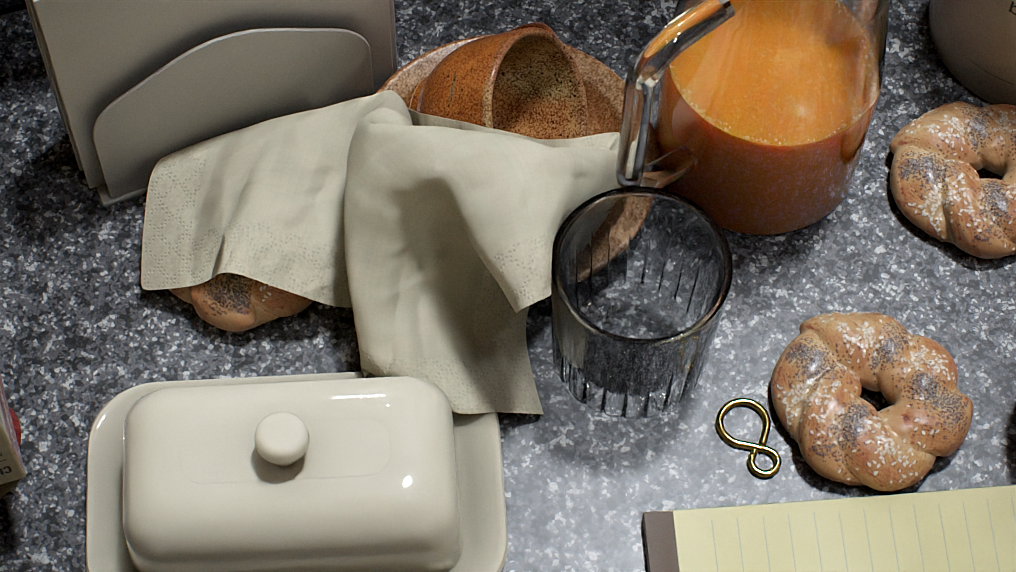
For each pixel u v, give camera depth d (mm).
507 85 1023
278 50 967
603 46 1075
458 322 963
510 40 960
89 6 897
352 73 1008
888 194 1036
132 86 960
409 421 898
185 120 984
